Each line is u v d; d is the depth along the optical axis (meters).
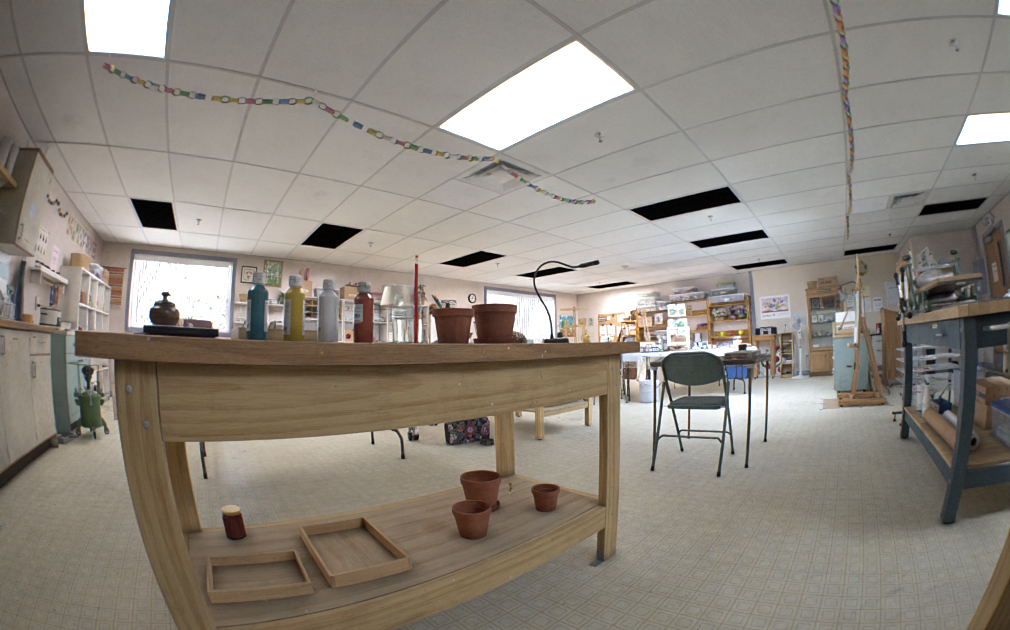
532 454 2.975
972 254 3.212
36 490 0.606
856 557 0.825
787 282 7.056
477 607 0.993
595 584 1.114
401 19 1.409
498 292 9.088
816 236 4.780
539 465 2.667
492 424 4.273
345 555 0.872
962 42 0.665
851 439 2.146
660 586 1.042
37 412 0.956
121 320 3.594
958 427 0.759
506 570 0.941
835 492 1.411
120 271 3.598
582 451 3.002
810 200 3.460
